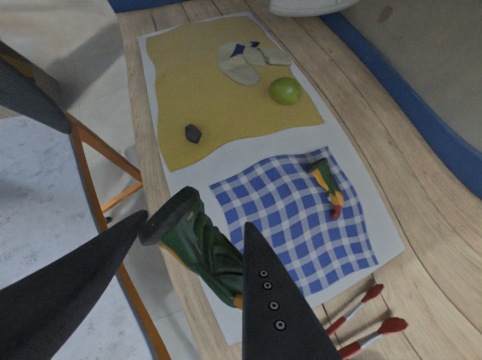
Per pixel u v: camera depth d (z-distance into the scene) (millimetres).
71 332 58
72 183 378
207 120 400
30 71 1331
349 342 282
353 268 313
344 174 371
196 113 405
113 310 302
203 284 300
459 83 371
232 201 346
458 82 372
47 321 52
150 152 386
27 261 324
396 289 312
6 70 51
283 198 351
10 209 355
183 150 375
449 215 364
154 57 468
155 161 380
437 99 404
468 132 381
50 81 1445
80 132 513
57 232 342
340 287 303
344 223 340
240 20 538
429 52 393
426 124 411
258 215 340
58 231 343
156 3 569
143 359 281
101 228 371
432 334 293
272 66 463
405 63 435
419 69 415
